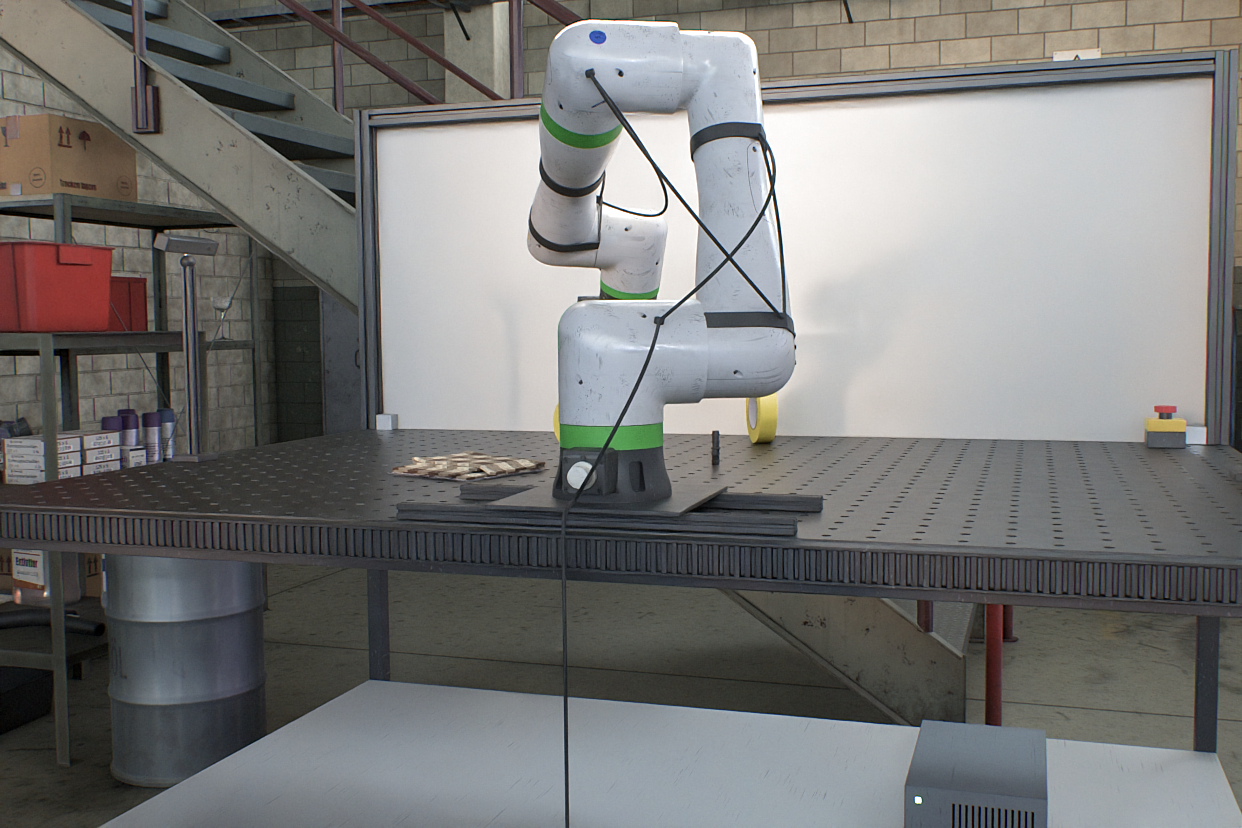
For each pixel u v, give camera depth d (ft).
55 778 10.124
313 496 6.121
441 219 9.830
